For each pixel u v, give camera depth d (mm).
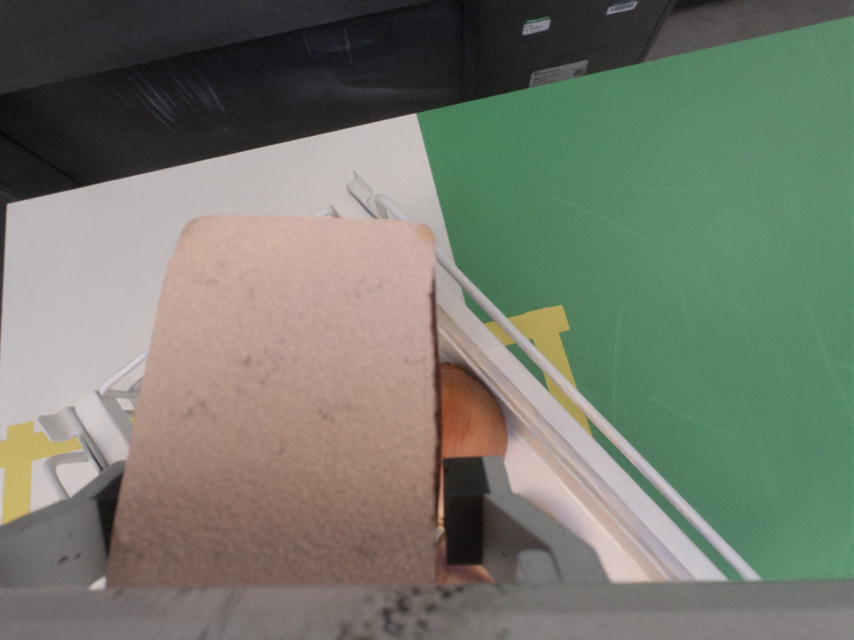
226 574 85
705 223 371
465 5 685
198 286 96
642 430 329
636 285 359
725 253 363
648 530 204
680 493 316
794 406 329
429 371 95
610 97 408
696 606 56
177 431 90
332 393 93
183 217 394
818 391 331
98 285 380
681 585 60
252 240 99
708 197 377
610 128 400
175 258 98
